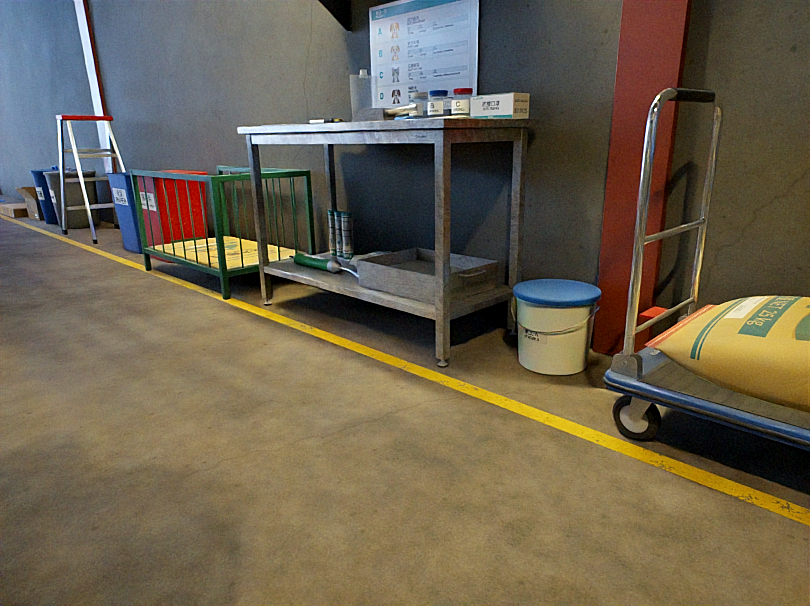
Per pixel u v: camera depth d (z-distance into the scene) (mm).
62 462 1466
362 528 1190
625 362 1453
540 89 2083
